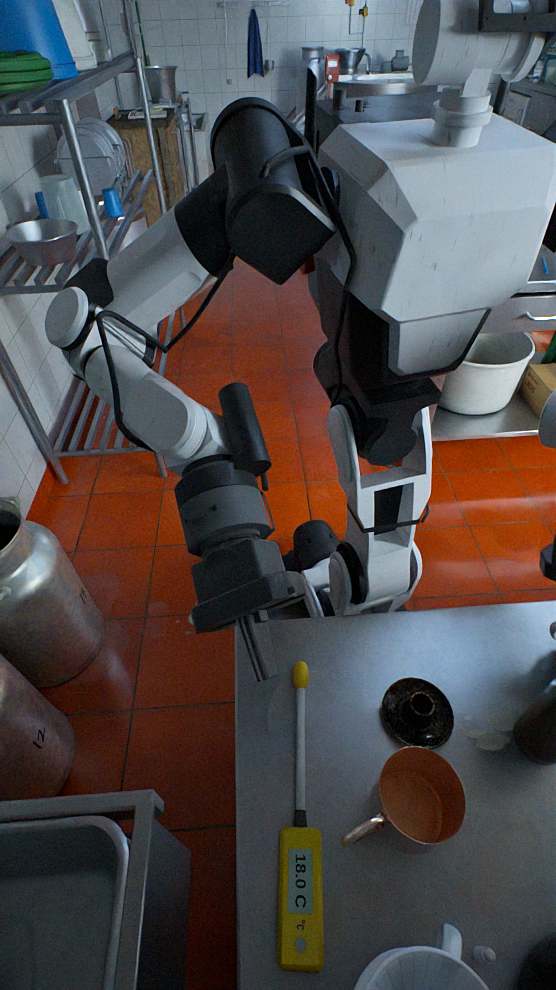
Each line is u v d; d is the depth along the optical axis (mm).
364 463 2227
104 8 3553
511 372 1930
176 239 528
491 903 462
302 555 1462
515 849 491
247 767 548
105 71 1733
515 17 415
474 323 631
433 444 2313
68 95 1322
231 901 1146
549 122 4493
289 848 477
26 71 1267
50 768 1246
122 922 473
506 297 600
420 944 442
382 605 1181
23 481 1891
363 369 675
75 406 2254
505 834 499
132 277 561
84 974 539
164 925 564
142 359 654
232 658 1573
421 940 444
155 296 574
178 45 5211
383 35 5266
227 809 1278
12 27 1441
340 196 519
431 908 460
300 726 563
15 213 1965
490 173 497
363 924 453
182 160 4487
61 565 1325
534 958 415
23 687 1147
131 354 585
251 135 490
